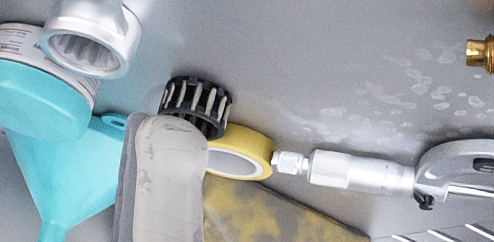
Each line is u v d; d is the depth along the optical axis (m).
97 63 0.258
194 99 0.275
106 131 0.347
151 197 0.091
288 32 0.233
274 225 0.387
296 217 0.399
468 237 0.404
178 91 0.280
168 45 0.262
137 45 0.267
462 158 0.272
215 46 0.254
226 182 0.372
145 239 0.086
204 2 0.228
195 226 0.091
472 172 0.279
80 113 0.277
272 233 0.385
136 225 0.088
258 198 0.384
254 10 0.225
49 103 0.263
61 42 0.251
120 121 0.340
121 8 0.229
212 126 0.298
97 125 0.345
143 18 0.247
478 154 0.263
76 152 0.347
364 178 0.307
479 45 0.194
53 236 0.358
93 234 0.443
